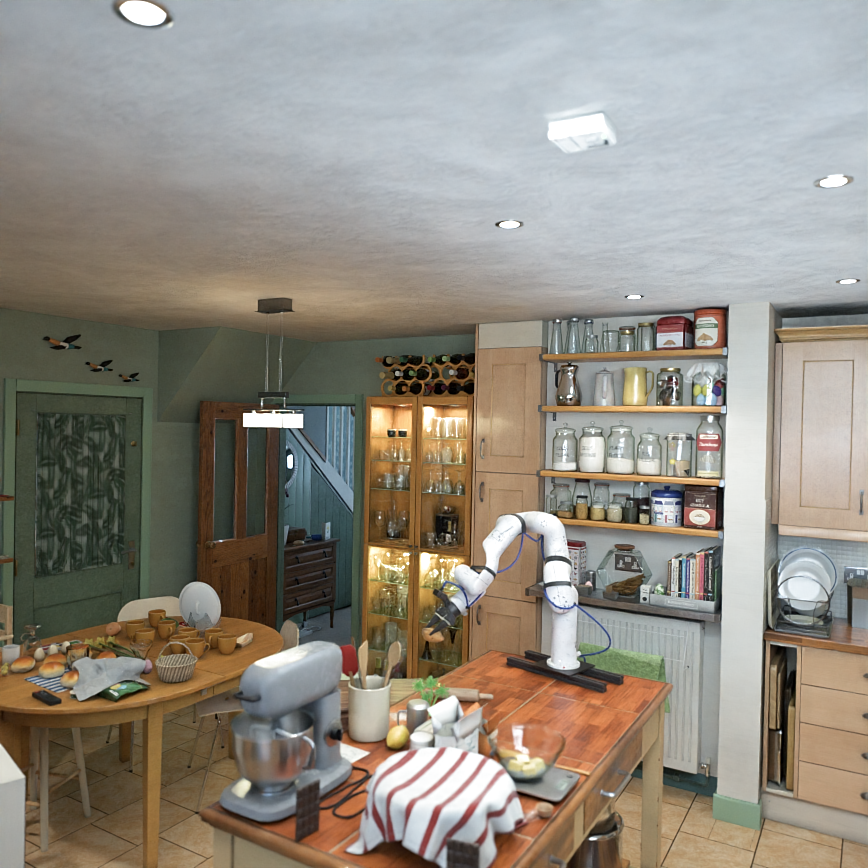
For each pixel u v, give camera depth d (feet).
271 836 5.604
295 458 22.298
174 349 16.263
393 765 5.773
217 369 16.530
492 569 9.110
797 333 11.817
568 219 7.122
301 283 10.643
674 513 12.173
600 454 12.835
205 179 6.162
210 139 5.287
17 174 6.126
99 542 15.341
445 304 12.215
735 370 11.567
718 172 5.746
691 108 4.618
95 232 7.976
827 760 11.129
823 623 12.031
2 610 12.321
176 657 10.753
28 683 10.178
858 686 10.927
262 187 6.342
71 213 7.257
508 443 14.011
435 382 15.771
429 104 4.641
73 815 11.360
